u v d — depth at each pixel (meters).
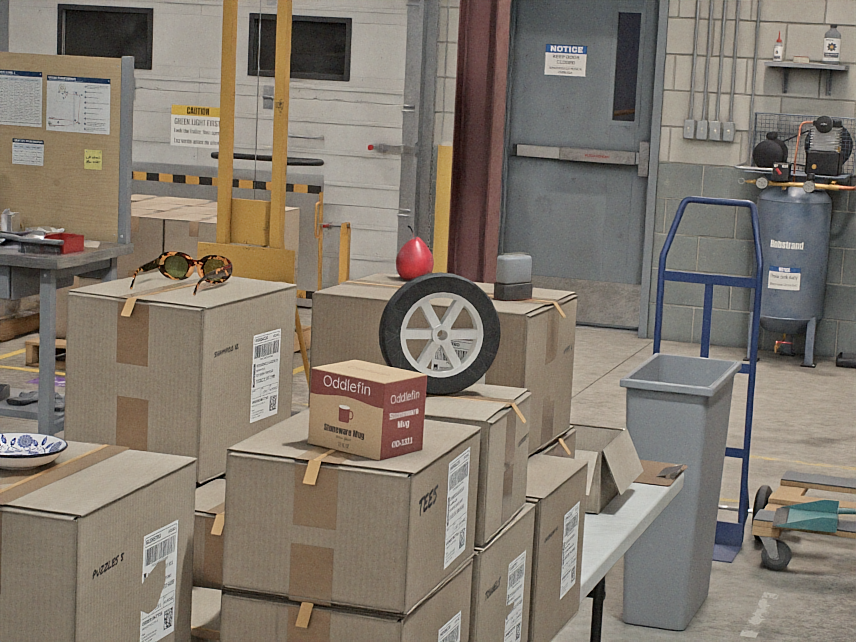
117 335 3.146
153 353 3.124
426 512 2.540
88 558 2.279
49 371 7.085
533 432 3.429
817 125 10.141
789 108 10.575
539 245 11.357
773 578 6.337
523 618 3.105
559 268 11.337
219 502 3.022
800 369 10.250
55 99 7.490
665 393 5.616
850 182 10.525
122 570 2.371
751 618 5.897
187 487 2.537
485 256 7.311
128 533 2.378
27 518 2.264
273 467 2.518
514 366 3.349
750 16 10.580
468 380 2.957
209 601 2.895
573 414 8.811
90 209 7.508
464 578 2.749
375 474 2.474
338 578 2.512
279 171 7.123
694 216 10.830
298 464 2.505
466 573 2.756
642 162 11.029
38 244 7.067
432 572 2.595
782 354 10.655
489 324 2.956
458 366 2.958
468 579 2.769
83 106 7.455
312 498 2.507
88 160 7.480
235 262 7.218
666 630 5.743
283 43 7.048
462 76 7.301
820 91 10.508
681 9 10.692
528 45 11.211
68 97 7.471
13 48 12.005
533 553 3.159
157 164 11.625
